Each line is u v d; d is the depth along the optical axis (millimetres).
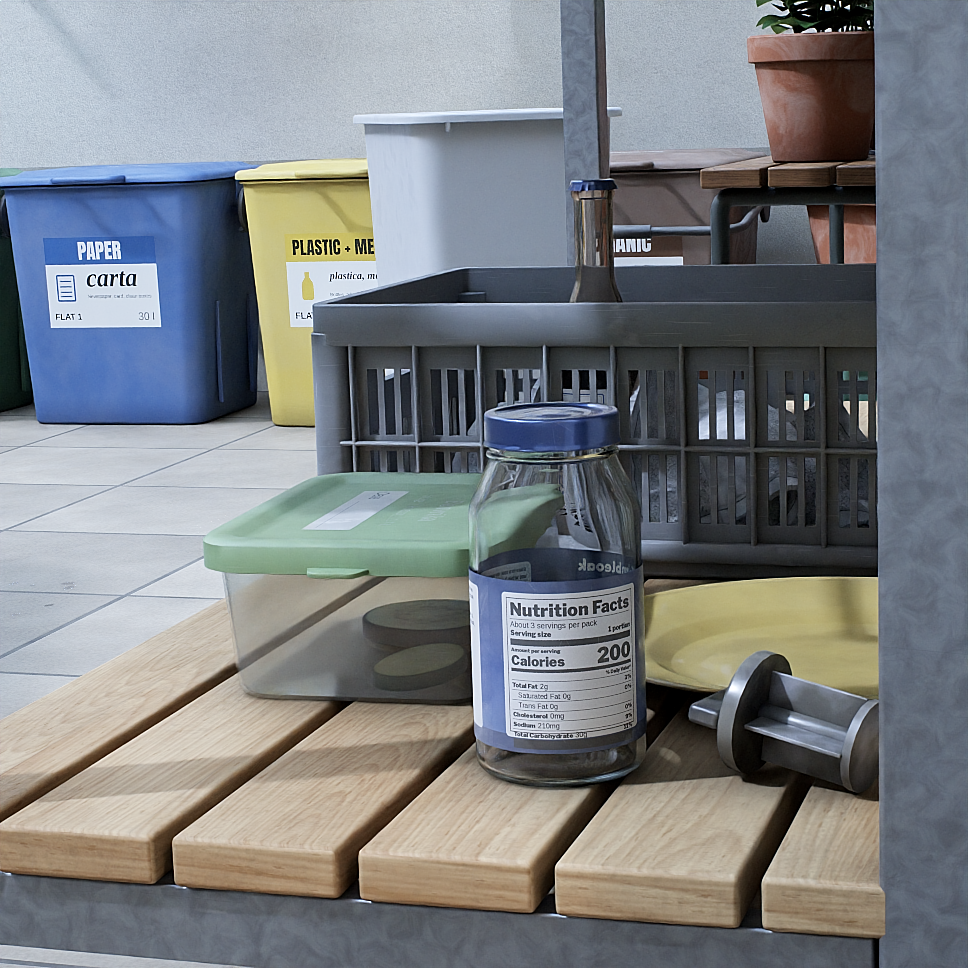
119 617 2343
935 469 812
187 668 1209
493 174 2908
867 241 3318
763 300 1630
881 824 841
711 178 2266
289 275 3620
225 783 1005
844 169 2226
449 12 3942
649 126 3873
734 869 868
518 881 887
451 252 2914
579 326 1374
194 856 927
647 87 3862
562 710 967
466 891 894
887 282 806
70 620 2337
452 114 2865
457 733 1068
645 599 1234
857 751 942
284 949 929
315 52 4025
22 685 2077
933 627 822
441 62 3961
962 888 835
